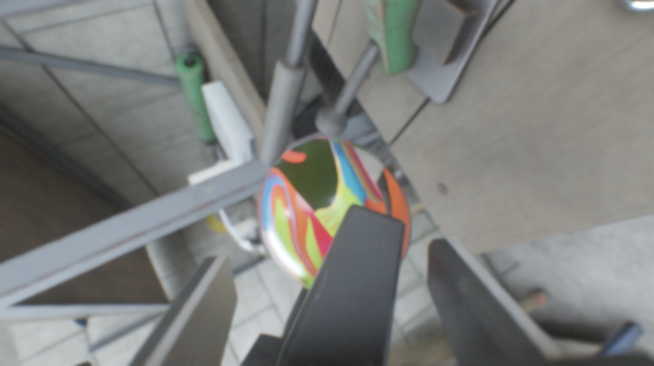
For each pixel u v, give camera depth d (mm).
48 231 606
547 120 213
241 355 1272
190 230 1393
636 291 1055
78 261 358
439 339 1332
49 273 348
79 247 362
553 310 1385
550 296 1367
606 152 191
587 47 178
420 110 324
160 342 72
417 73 287
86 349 1182
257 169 434
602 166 196
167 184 1207
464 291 83
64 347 1171
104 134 808
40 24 512
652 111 166
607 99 180
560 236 1210
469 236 329
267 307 1353
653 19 152
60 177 778
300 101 1169
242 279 1368
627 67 167
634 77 166
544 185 234
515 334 65
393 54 259
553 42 191
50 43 544
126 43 615
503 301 75
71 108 684
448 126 291
